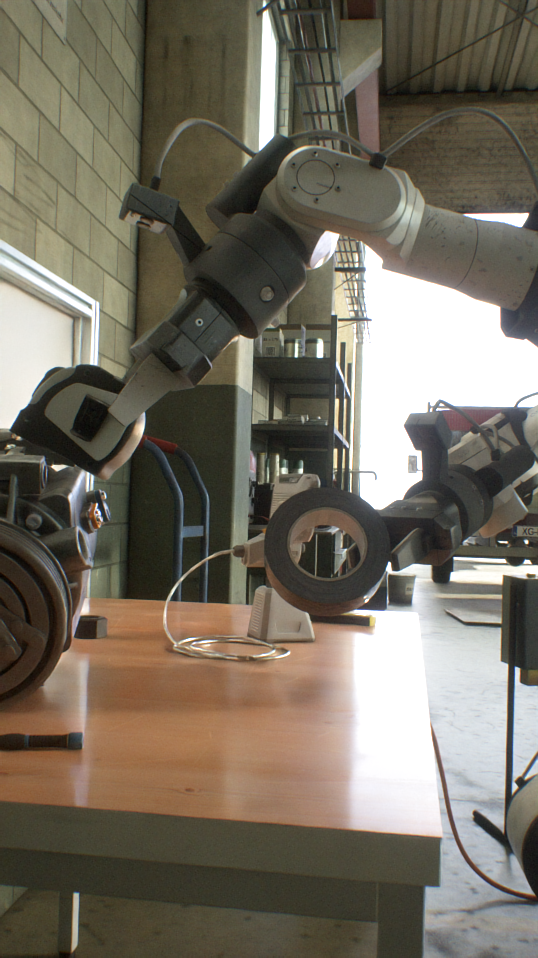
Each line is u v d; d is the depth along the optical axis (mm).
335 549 4271
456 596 9142
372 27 6937
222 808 645
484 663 5395
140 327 2935
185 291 764
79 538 974
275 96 6672
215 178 2912
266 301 763
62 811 642
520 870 2371
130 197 737
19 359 1617
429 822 629
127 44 2781
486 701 4369
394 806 660
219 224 806
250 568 4286
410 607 8093
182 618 1618
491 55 9900
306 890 625
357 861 611
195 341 737
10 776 703
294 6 6906
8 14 1943
